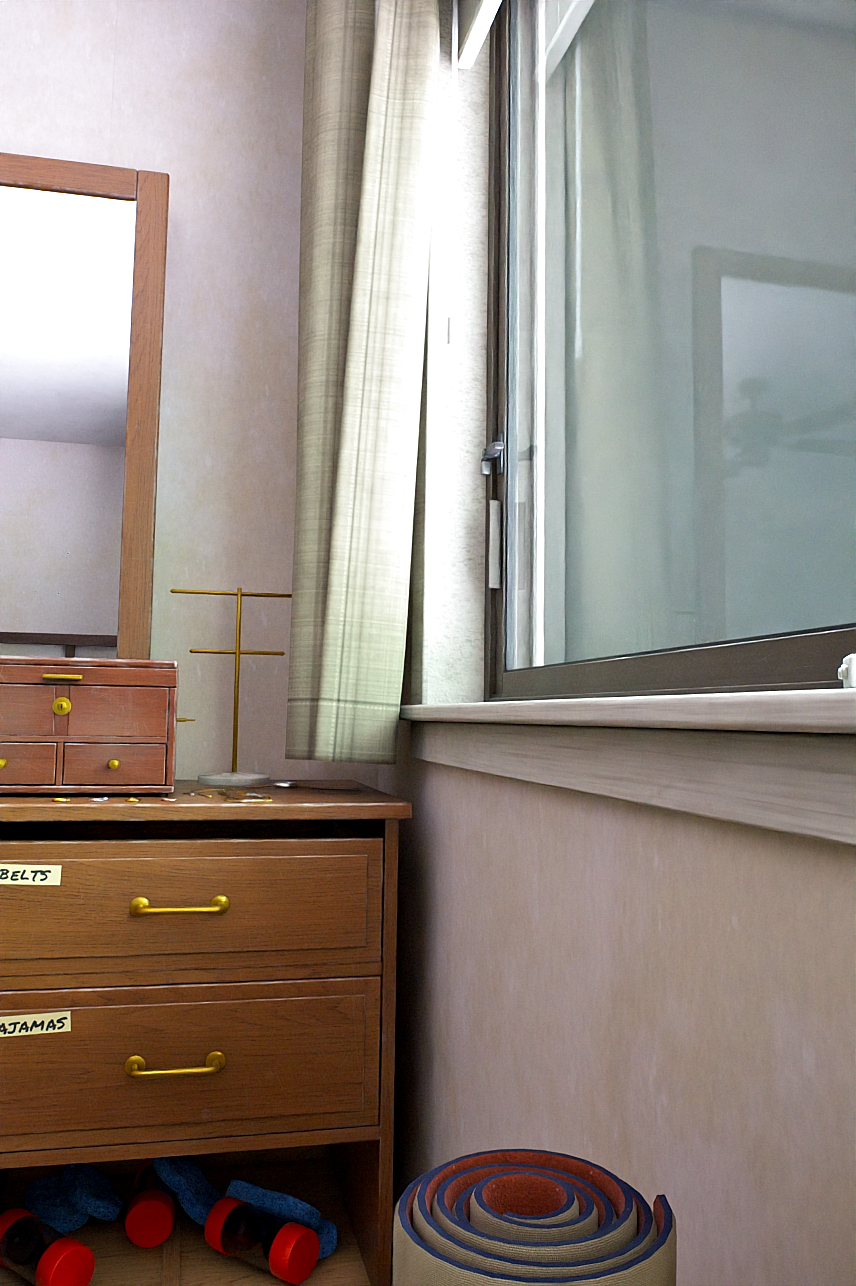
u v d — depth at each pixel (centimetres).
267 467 180.9
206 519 177.7
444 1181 52.3
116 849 125.1
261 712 177.4
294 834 171.7
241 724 176.5
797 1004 55.9
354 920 131.1
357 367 142.2
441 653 146.7
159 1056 124.1
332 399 145.0
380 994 131.5
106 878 124.3
